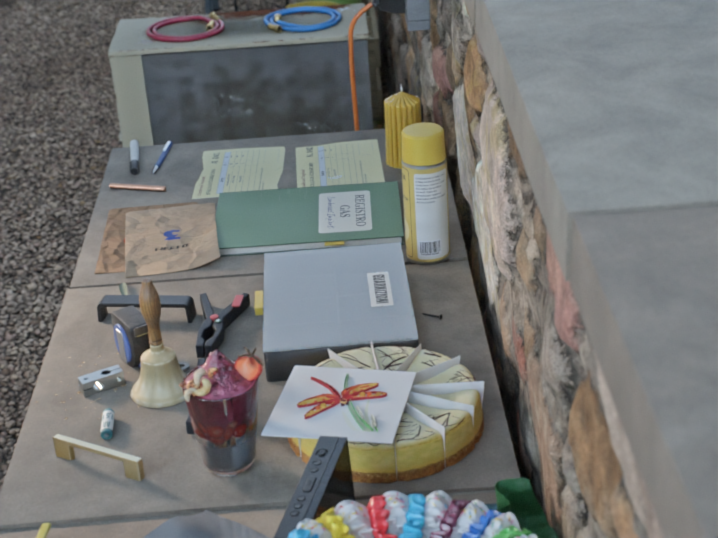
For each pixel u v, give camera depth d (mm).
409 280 2053
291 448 1686
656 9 1479
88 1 6445
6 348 3615
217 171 2462
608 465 1159
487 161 1767
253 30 3668
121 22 3804
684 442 779
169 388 1791
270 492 1611
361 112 3692
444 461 1626
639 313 909
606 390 1059
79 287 2111
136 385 1812
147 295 1751
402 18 3783
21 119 5096
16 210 4377
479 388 1693
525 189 1555
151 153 2559
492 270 1923
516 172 1630
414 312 1966
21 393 3413
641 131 1184
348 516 1332
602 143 1166
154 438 1726
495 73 1480
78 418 1778
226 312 1954
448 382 1713
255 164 2479
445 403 1661
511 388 1831
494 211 1705
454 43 2108
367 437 1594
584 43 1398
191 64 3617
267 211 2264
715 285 937
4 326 3725
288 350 1857
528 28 1452
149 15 6178
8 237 4203
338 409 1650
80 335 1969
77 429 1756
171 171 2478
